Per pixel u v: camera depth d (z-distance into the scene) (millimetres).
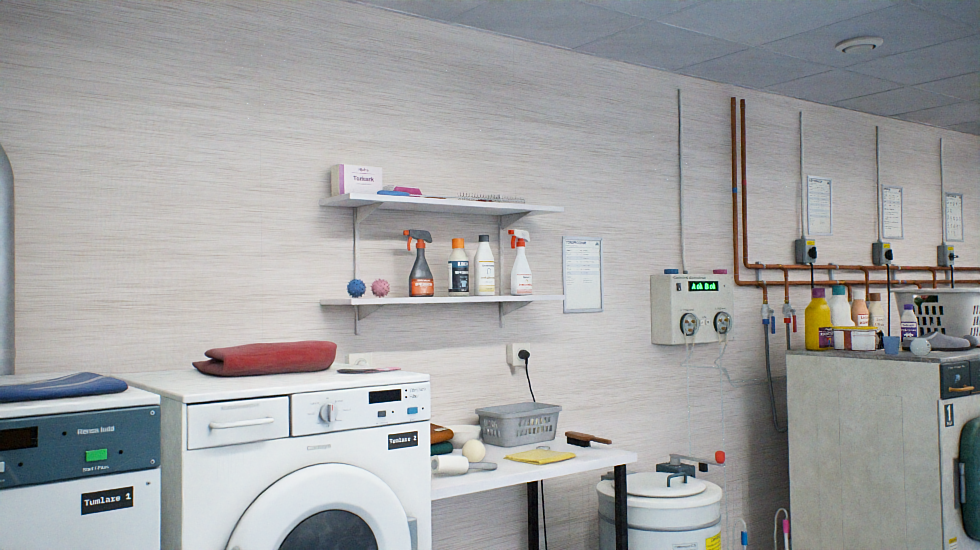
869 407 3422
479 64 3103
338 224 2743
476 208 2873
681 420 3721
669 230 3706
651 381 3613
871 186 4709
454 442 2832
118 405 1528
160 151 2415
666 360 3673
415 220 2920
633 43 3301
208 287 2486
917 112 4724
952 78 3975
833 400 3545
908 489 3300
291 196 2648
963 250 5331
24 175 2212
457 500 2997
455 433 2817
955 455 3252
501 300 2861
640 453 3561
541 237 3262
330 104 2737
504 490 3124
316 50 2713
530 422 2920
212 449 1767
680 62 3587
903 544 3316
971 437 3243
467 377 3036
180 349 2434
